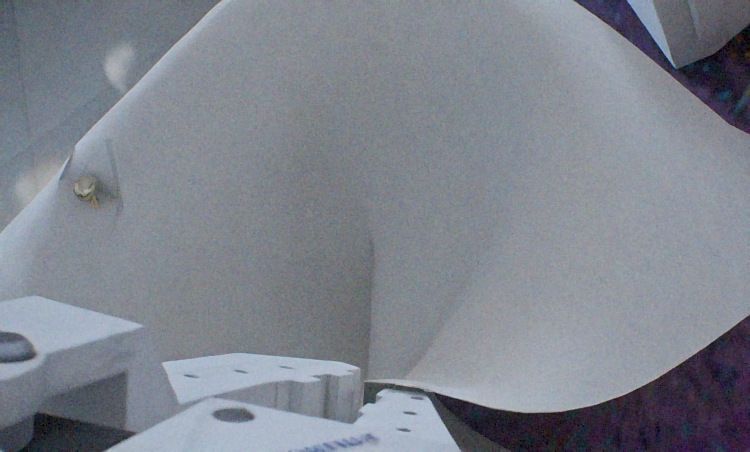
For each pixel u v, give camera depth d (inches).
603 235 7.08
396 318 8.94
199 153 8.38
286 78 8.37
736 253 7.27
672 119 7.63
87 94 76.10
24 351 4.52
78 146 8.24
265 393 6.36
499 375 7.10
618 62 7.63
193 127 8.33
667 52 10.52
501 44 7.88
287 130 8.50
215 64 8.33
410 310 8.89
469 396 6.82
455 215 8.71
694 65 10.67
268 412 4.73
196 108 8.32
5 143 78.14
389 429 5.85
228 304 8.90
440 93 8.40
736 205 7.54
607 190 7.17
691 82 10.62
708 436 9.41
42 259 8.37
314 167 8.81
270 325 9.22
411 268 8.96
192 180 8.41
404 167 8.90
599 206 7.17
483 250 8.24
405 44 8.30
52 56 79.17
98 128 8.26
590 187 7.25
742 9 10.12
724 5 9.72
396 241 9.06
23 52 80.78
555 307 7.13
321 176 8.89
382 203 9.10
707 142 7.78
